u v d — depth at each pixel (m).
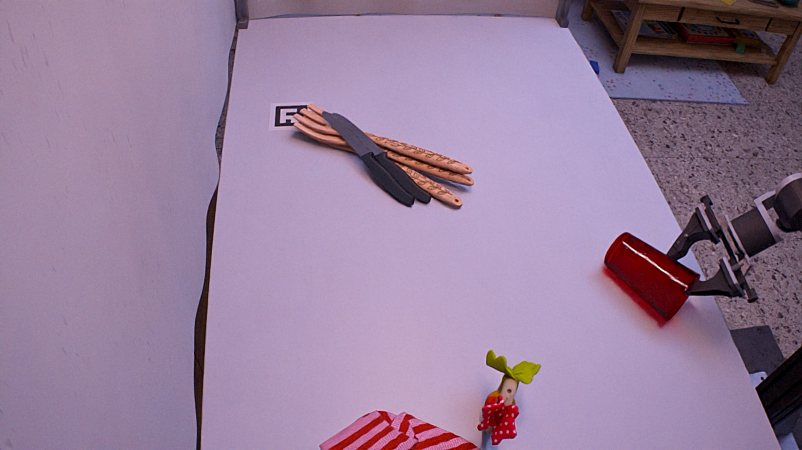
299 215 0.867
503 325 0.769
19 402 0.263
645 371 0.733
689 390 0.717
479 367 0.727
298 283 0.791
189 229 0.707
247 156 0.939
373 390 0.699
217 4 0.954
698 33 2.619
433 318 0.770
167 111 0.618
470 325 0.766
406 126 1.009
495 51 1.182
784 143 2.396
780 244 1.992
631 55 2.715
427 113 1.035
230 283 0.782
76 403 0.329
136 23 0.492
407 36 1.195
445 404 0.693
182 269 0.683
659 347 0.758
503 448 0.660
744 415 0.694
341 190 0.904
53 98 0.321
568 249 0.858
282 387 0.693
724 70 2.726
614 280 0.827
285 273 0.799
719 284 0.719
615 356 0.746
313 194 0.895
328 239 0.842
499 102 1.071
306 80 1.077
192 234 0.723
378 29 1.206
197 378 0.970
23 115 0.281
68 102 0.348
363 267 0.815
